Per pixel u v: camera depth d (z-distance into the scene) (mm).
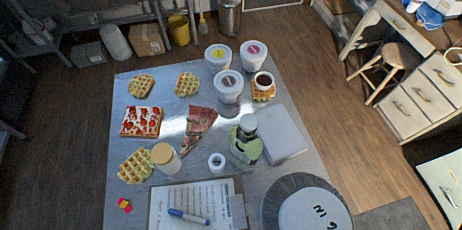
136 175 685
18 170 1607
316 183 613
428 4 1429
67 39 2424
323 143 1707
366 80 1866
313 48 2315
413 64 1573
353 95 1964
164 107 854
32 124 1830
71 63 2232
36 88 2051
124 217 637
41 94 2010
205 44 2366
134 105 860
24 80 1909
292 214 482
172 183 688
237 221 622
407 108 1543
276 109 785
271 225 556
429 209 1427
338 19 2406
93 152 1684
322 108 1889
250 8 2677
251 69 927
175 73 953
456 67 1173
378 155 1645
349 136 1737
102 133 1776
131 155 721
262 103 859
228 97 791
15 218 1419
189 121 804
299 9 2718
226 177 697
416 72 1425
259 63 890
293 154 694
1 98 1631
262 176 700
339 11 2454
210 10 2566
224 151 750
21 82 1870
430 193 1473
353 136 1737
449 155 1233
